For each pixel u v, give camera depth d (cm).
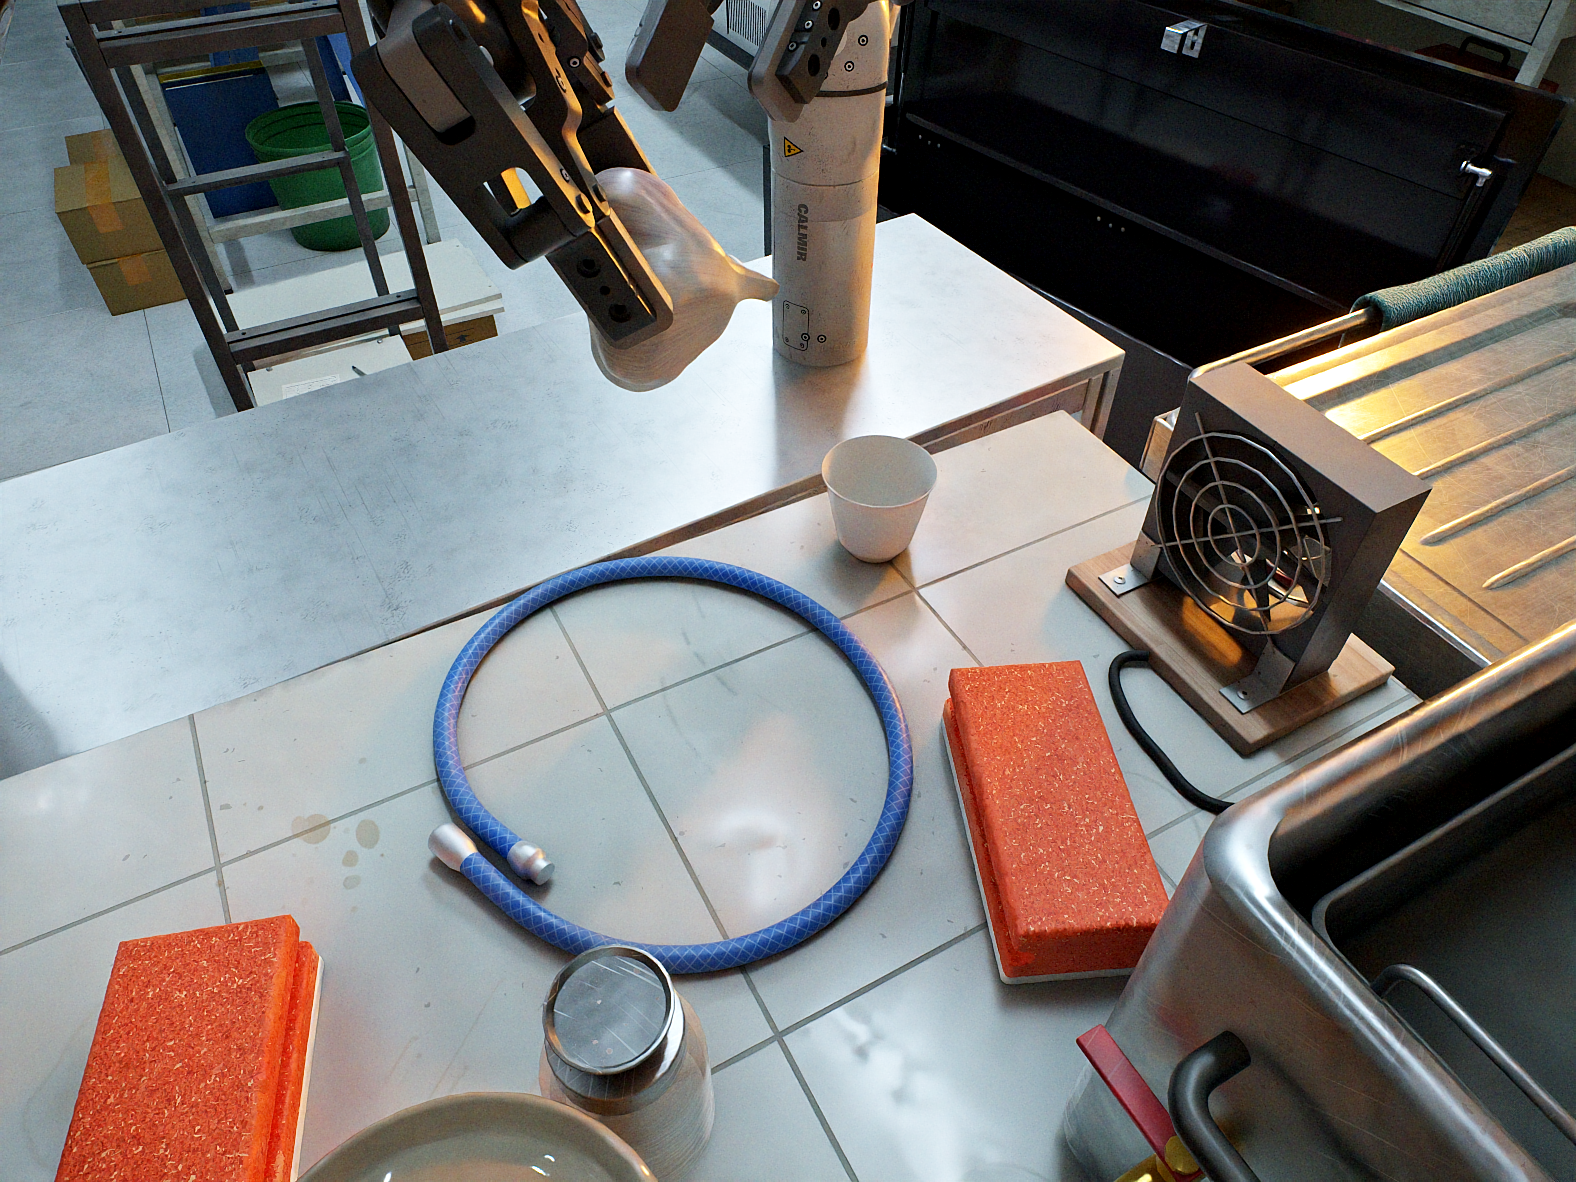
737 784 54.5
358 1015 46.0
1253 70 168.0
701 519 83.5
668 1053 36.3
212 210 269.5
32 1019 45.9
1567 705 34.3
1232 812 28.3
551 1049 36.3
